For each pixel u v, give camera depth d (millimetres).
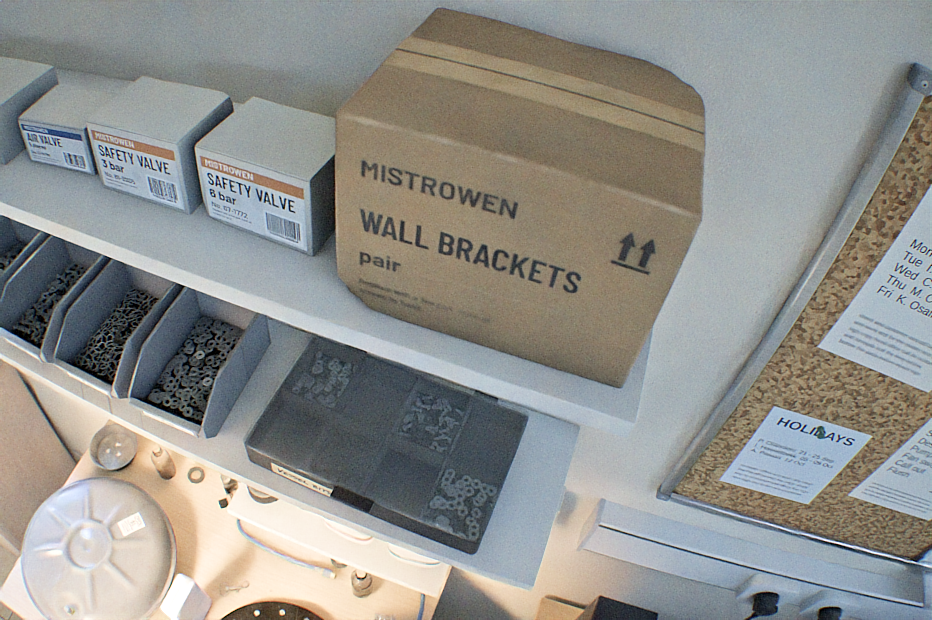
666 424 746
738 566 852
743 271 565
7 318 754
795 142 463
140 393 720
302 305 452
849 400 610
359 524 683
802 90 431
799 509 764
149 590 1026
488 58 404
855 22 378
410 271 414
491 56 406
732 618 1072
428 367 445
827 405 625
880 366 564
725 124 476
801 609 872
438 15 443
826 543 790
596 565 1058
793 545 846
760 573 849
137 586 1018
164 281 806
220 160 448
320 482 675
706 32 430
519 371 436
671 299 617
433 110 356
